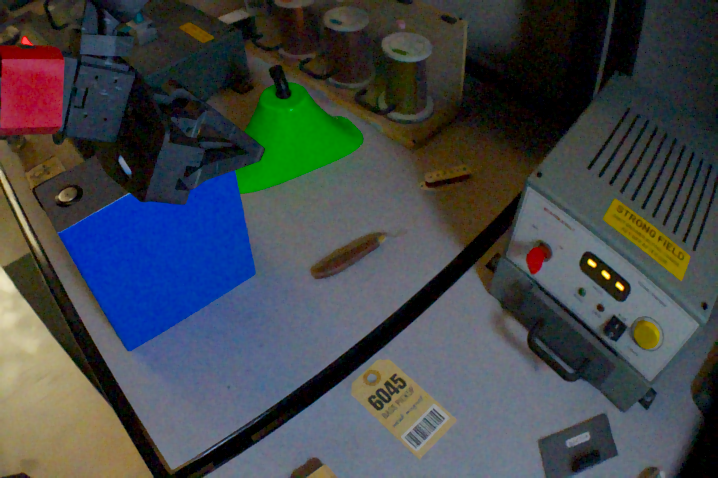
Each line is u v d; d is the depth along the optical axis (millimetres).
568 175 372
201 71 853
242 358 538
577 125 408
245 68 894
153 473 468
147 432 500
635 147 364
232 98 879
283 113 665
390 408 449
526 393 407
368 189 662
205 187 499
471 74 773
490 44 870
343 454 431
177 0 997
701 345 332
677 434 285
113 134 322
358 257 580
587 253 343
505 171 617
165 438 490
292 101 669
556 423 370
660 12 482
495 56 873
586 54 557
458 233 573
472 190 612
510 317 473
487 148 655
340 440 442
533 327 411
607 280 328
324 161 710
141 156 328
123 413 522
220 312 587
